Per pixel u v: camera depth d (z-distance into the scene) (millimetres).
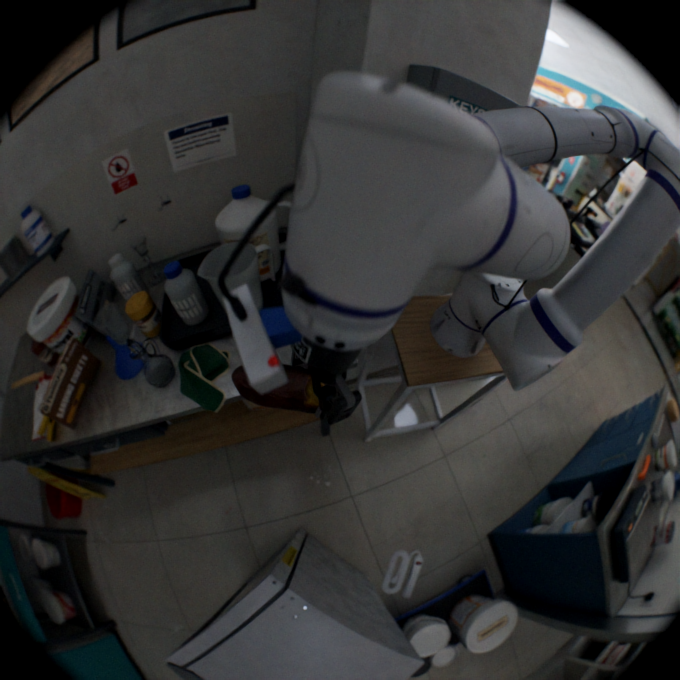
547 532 741
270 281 742
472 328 656
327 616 358
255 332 182
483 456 1387
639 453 590
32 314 398
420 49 220
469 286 586
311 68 411
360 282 132
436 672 649
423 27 166
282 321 195
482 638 548
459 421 1495
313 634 330
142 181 501
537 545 737
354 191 93
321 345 190
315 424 1426
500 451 1406
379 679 259
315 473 1291
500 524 1164
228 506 1149
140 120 343
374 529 1161
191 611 783
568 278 373
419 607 834
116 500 1021
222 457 1277
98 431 464
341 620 368
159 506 1074
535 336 443
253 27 227
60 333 455
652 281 4084
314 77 425
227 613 332
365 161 81
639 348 2195
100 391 517
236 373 349
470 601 775
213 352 597
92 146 305
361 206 97
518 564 848
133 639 512
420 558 1060
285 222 881
